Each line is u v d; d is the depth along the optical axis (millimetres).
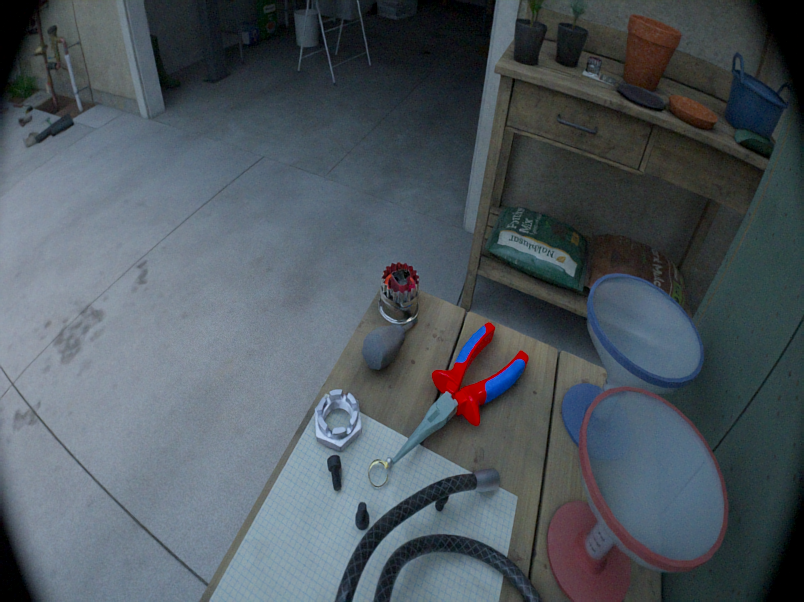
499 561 309
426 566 314
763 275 277
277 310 1723
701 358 309
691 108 1159
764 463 226
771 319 255
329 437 368
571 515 342
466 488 329
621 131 1184
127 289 1737
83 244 1921
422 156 2755
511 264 1665
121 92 2932
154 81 2857
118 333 1570
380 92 3502
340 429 365
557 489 362
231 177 2410
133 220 2075
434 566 314
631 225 1813
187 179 2372
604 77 1256
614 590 302
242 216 2153
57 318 1590
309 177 2465
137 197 2221
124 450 1255
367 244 2070
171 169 2442
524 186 1958
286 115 3055
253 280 1834
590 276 1601
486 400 406
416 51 4445
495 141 1370
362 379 426
